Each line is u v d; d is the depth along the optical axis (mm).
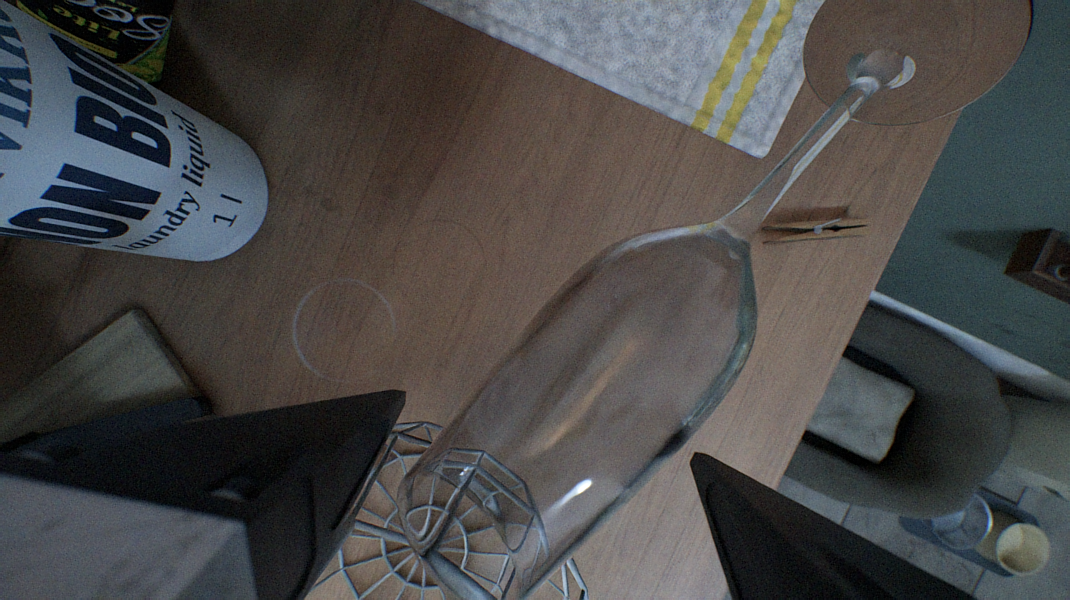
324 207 285
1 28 142
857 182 275
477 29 281
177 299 288
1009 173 506
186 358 288
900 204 275
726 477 100
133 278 288
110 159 176
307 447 71
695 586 280
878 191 275
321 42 284
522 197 281
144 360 277
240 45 285
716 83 273
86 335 290
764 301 278
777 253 277
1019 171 496
